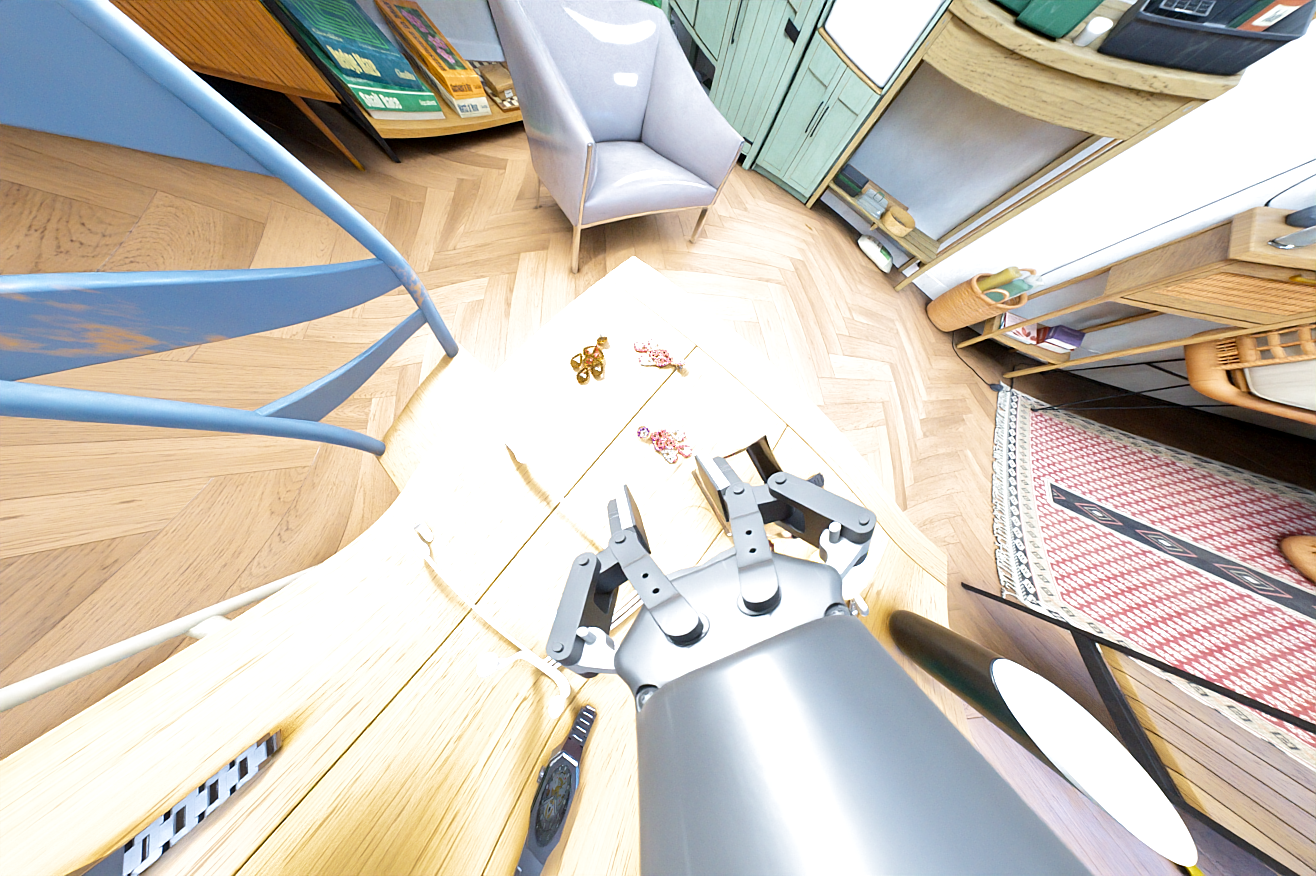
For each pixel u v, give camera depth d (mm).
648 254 1468
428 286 1177
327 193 325
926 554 475
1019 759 1141
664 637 87
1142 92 1387
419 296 464
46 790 247
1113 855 1127
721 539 403
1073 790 1158
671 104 958
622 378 437
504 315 1222
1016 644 1302
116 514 803
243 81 1086
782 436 466
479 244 1303
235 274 335
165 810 247
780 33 1562
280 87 1111
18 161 1028
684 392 451
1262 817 1047
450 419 640
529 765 271
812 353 1514
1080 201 1781
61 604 760
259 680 260
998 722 328
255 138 299
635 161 1014
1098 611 1457
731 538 406
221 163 308
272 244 1082
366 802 253
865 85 1533
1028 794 1113
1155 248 1807
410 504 320
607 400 424
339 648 267
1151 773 1039
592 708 288
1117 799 308
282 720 257
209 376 911
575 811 272
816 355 1517
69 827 245
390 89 1289
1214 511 1858
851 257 2029
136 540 791
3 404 319
